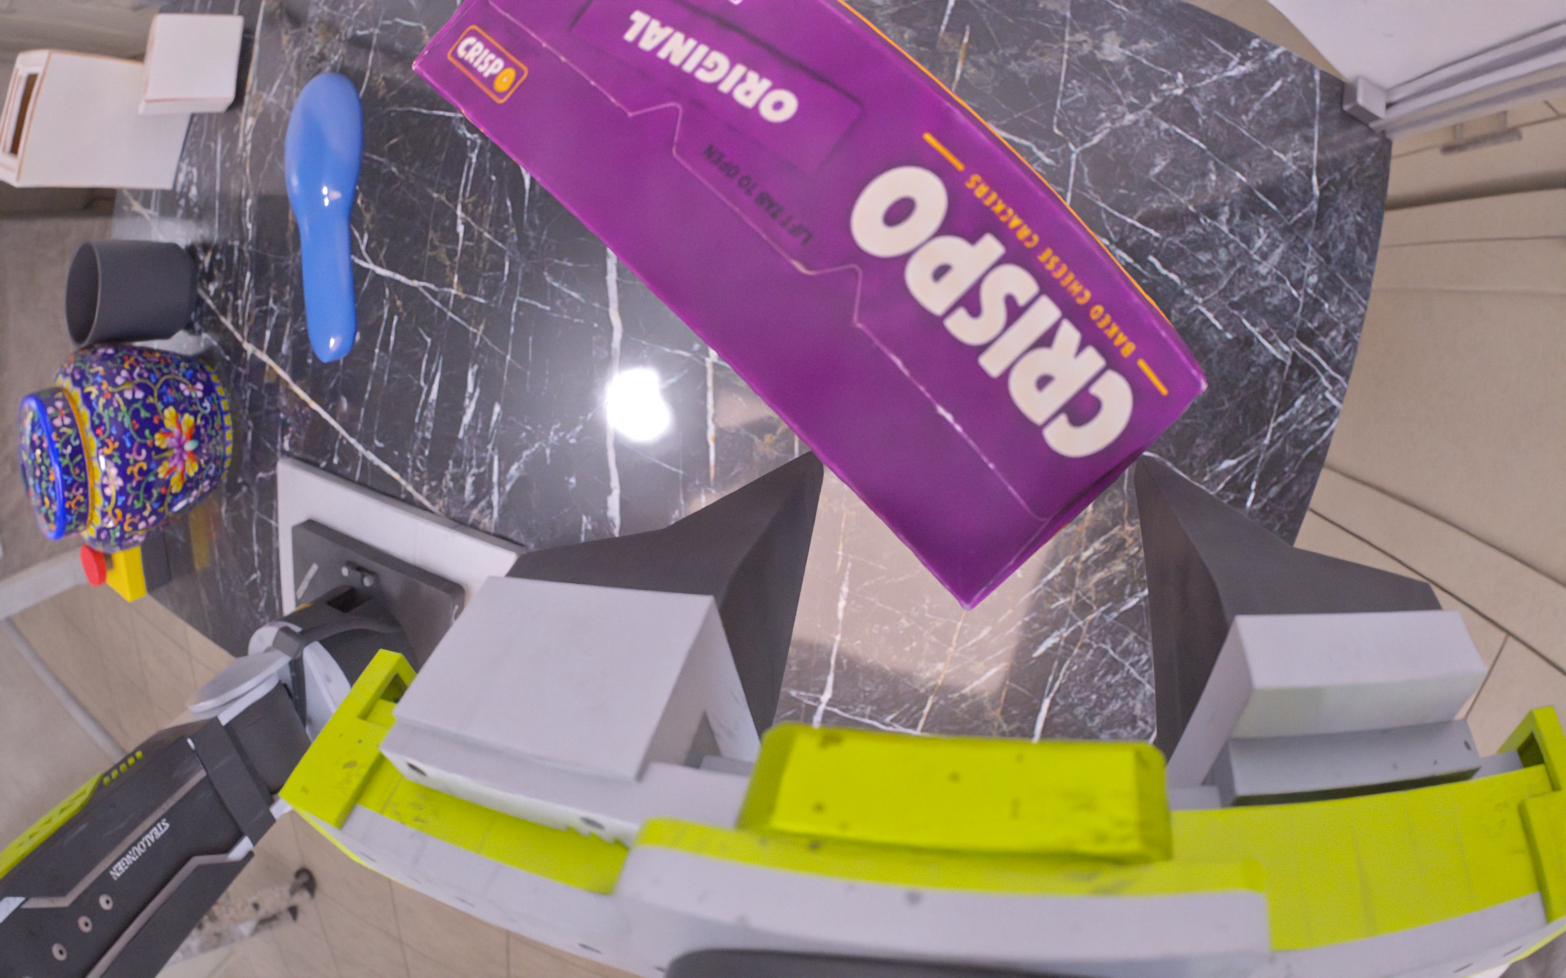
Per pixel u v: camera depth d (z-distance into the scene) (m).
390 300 0.358
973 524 0.116
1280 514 0.296
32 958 0.085
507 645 0.086
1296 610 0.069
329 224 0.342
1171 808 0.066
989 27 0.266
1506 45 0.114
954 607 0.342
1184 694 0.085
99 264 0.287
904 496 0.117
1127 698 0.337
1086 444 0.108
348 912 1.935
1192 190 0.267
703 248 0.112
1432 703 0.055
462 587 0.379
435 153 0.330
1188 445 0.299
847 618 0.354
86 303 0.324
